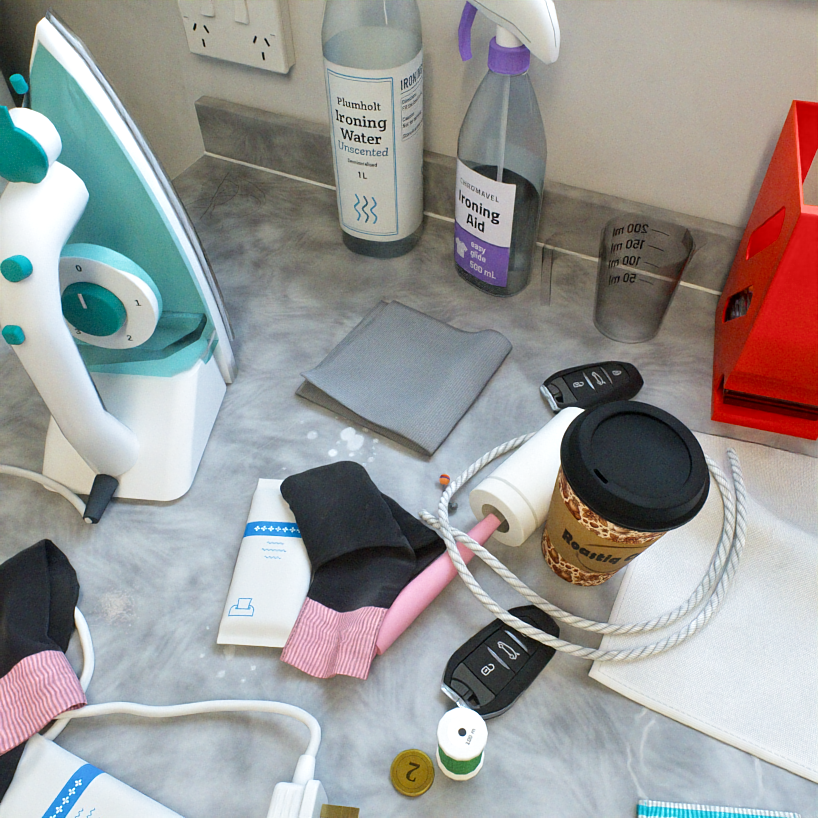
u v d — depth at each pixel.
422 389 0.610
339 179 0.686
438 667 0.469
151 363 0.570
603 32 0.607
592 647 0.476
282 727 0.447
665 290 0.654
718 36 0.572
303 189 0.816
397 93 0.613
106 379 0.561
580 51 0.625
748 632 0.478
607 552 0.446
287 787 0.396
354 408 0.596
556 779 0.426
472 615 0.492
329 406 0.609
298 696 0.459
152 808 0.409
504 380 0.628
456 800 0.420
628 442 0.432
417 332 0.658
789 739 0.437
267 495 0.540
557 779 0.426
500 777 0.427
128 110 0.480
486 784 0.425
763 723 0.443
